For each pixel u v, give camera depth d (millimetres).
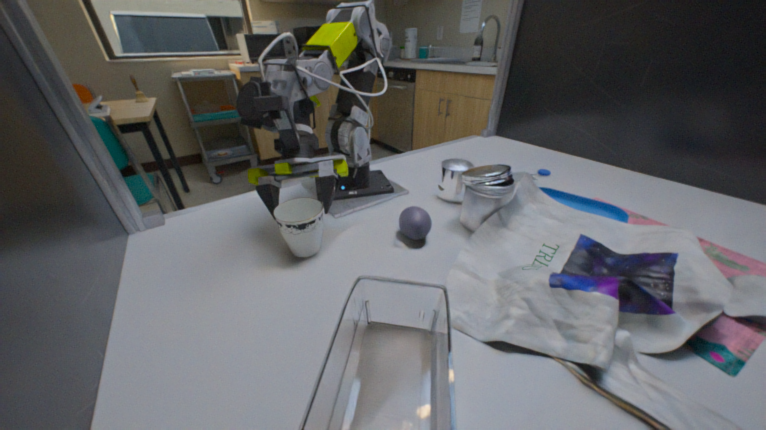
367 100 583
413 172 770
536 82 892
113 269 417
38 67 385
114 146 1109
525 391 281
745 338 326
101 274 377
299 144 444
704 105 617
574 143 854
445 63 2252
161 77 2438
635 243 429
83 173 433
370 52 552
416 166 808
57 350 253
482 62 2230
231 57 2631
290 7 2732
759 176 584
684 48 616
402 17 3064
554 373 296
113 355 320
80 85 2017
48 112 393
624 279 310
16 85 339
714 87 598
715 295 310
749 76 558
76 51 2112
